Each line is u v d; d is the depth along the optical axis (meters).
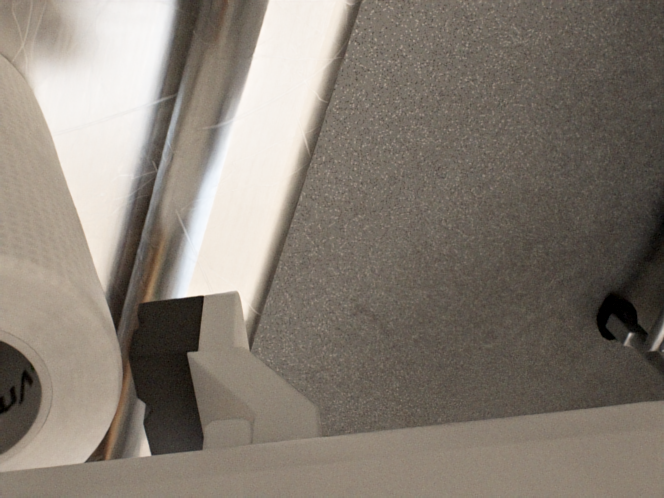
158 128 0.216
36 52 0.199
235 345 0.151
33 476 0.117
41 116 0.191
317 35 0.197
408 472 0.111
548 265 1.536
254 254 0.217
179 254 0.212
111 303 0.233
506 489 0.108
